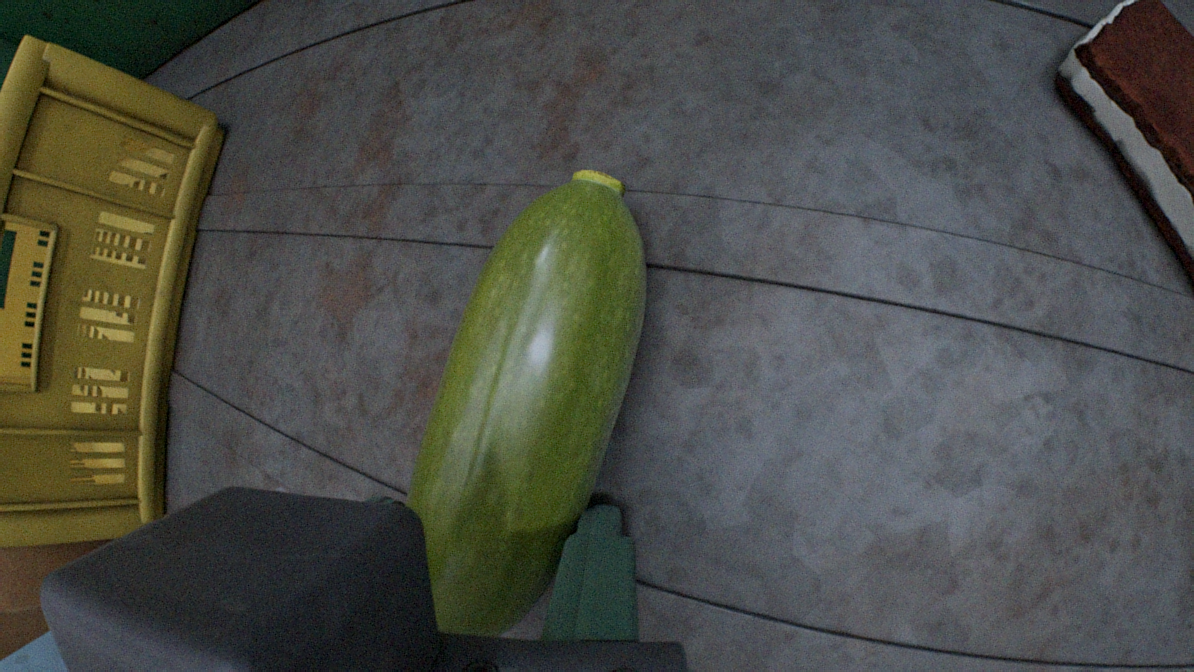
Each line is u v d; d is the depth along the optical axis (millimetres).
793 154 148
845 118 142
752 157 152
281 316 229
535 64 186
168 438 277
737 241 149
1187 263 90
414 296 196
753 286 150
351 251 213
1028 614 108
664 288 159
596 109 174
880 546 129
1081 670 94
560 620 85
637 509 156
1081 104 105
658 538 153
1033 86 118
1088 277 108
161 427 272
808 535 137
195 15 302
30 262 345
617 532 127
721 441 149
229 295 253
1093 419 107
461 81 199
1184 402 92
